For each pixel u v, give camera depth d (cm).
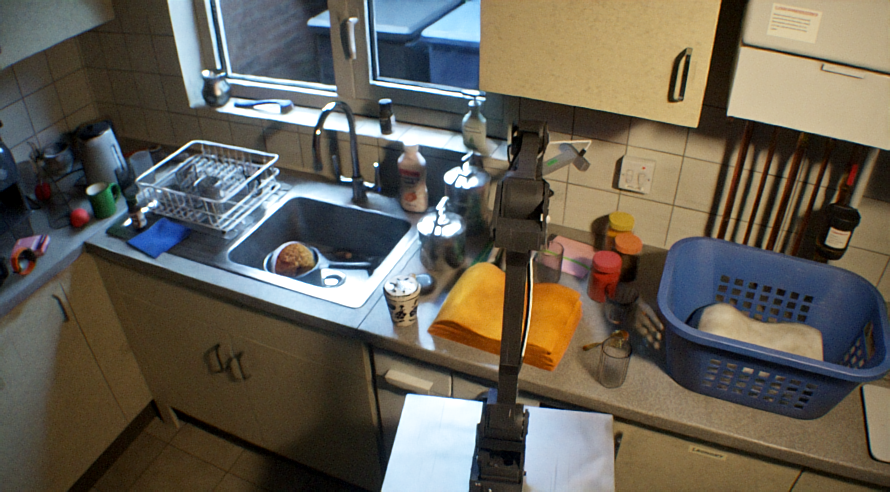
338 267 184.9
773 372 121.5
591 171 174.9
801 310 157.0
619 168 171.0
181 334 195.2
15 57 172.5
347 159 206.4
